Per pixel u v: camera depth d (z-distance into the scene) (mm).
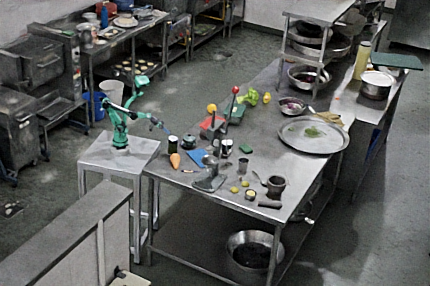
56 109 5373
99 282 2270
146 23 6181
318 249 4554
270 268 3676
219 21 8360
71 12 6041
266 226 4413
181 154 3963
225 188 3661
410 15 7987
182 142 4069
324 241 4641
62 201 4846
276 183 3684
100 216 2122
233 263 4044
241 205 3522
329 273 4333
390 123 5918
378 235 4752
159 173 3751
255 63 7581
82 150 5529
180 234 4266
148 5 6383
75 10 6089
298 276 4284
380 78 5008
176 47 7376
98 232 2123
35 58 4956
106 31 5903
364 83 4974
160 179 3739
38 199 4847
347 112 4748
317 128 4401
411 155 5869
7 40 5348
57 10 5836
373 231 4792
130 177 3844
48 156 5288
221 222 4417
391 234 4775
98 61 6751
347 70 5482
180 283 4141
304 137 4271
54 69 5228
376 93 4937
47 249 1956
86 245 2098
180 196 5017
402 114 6629
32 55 5373
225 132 3487
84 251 2099
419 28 8011
